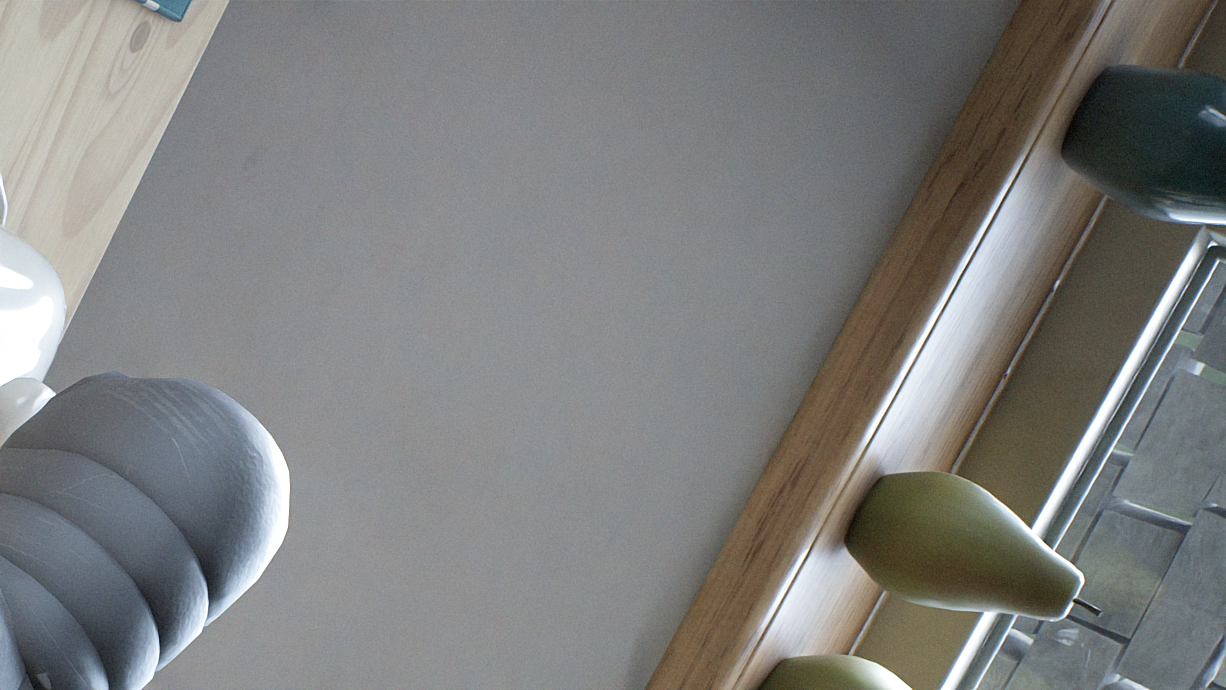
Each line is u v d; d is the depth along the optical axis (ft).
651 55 3.795
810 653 4.030
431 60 3.924
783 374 3.707
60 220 2.516
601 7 3.826
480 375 3.879
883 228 3.659
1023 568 3.706
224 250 4.044
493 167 3.881
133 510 0.495
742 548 3.643
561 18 3.849
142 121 2.552
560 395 3.831
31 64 2.341
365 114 3.962
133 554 0.492
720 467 3.737
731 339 3.737
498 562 3.859
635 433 3.786
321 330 3.978
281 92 4.016
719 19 3.758
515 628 3.846
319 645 3.963
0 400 1.997
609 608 3.793
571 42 3.842
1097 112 3.658
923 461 4.018
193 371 4.057
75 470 0.498
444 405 3.899
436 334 3.907
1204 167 3.594
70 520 0.493
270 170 4.019
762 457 3.714
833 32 3.695
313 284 3.985
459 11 3.910
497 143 3.880
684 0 3.778
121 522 0.493
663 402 3.772
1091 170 3.693
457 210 3.901
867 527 3.767
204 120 4.064
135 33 2.461
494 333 3.873
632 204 3.798
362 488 3.945
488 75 3.889
